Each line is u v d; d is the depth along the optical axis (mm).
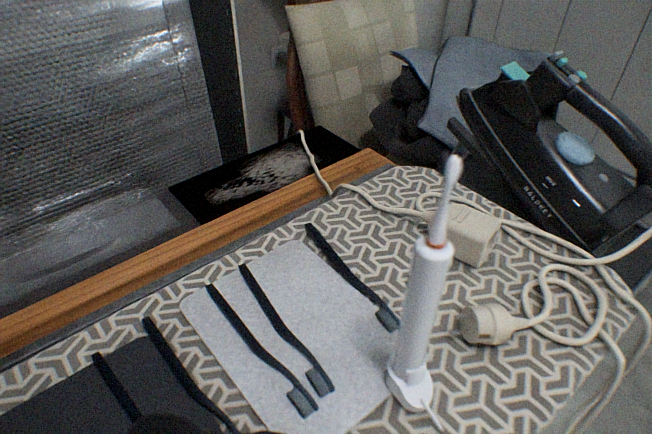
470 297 519
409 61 966
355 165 886
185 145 1011
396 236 596
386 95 1254
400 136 1032
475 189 755
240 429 406
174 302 513
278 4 1734
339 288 525
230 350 463
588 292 526
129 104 897
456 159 273
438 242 313
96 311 617
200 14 977
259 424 409
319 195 814
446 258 315
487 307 463
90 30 802
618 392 1342
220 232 740
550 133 641
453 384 439
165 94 935
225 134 1177
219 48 1045
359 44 1169
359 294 518
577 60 1983
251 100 1878
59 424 405
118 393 416
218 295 502
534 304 512
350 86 1180
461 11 2310
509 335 453
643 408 1306
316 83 1152
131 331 484
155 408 416
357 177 856
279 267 549
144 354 459
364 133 1245
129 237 790
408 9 1267
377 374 443
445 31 2429
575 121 2097
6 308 674
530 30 2085
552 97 604
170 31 884
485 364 455
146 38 866
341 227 609
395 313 502
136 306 508
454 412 418
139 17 843
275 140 2075
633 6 1749
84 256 755
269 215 772
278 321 477
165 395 426
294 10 1090
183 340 475
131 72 875
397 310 505
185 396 425
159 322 492
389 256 569
